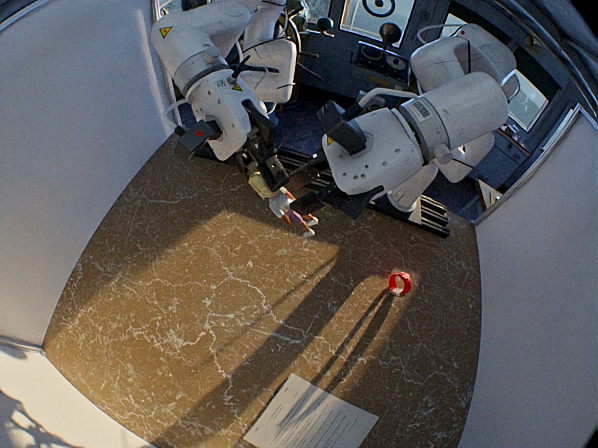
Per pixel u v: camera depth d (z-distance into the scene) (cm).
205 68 22.6
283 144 226.6
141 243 65.4
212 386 48.3
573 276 23.2
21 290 35.8
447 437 39.4
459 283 66.5
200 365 50.7
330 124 20.1
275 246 68.7
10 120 21.7
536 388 22.2
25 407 15.8
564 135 26.5
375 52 139.5
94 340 48.8
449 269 69.0
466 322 59.3
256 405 46.9
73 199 52.3
